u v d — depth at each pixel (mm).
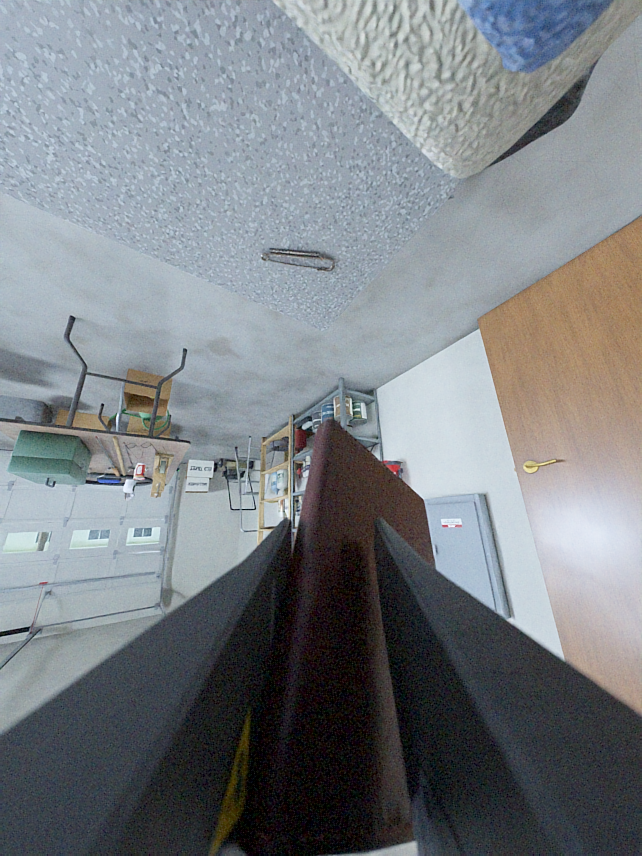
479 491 1570
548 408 1247
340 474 99
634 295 1061
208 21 142
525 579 1325
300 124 180
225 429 3383
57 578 3827
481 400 1636
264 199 221
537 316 1339
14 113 171
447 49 73
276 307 333
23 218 1017
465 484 1646
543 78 84
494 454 1529
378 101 86
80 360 1456
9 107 168
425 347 1884
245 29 145
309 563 71
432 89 81
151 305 1440
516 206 1037
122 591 4204
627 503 1000
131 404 2288
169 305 1445
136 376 2019
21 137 181
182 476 5122
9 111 170
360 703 60
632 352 1044
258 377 2196
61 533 3967
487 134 95
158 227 239
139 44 148
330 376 2221
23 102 167
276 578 66
